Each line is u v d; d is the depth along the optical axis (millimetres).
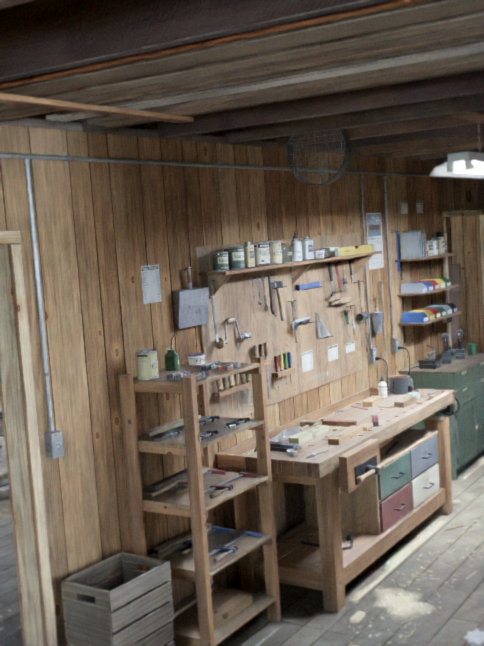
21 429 3930
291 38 2488
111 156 4402
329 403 6355
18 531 4017
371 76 3219
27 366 3907
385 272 7187
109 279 4385
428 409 6040
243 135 5182
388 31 2510
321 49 2670
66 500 4130
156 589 4099
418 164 7788
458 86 3879
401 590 5150
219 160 5197
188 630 4493
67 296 4140
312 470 4742
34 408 3941
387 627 4697
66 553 4131
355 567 5136
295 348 5907
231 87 3274
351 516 5598
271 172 5692
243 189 5413
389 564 5558
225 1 2337
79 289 4212
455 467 7229
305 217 6068
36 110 3485
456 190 8603
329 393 6355
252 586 5201
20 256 3875
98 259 4319
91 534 4271
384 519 5531
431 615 4804
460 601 4956
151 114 3725
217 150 5180
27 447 3922
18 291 3865
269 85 3261
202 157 5053
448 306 7888
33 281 3961
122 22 2521
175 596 4826
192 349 4965
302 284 5972
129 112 3606
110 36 2549
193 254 4976
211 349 5089
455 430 7193
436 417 6405
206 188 5085
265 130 5101
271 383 5646
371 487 5500
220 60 2732
